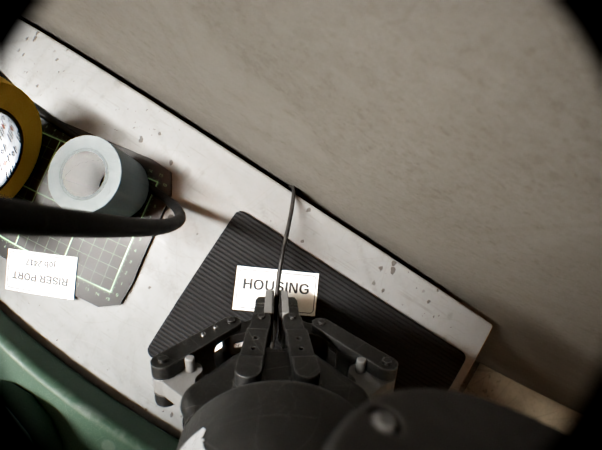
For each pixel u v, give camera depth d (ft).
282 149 0.690
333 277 0.850
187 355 0.480
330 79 0.351
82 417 0.653
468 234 0.512
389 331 0.854
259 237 0.838
